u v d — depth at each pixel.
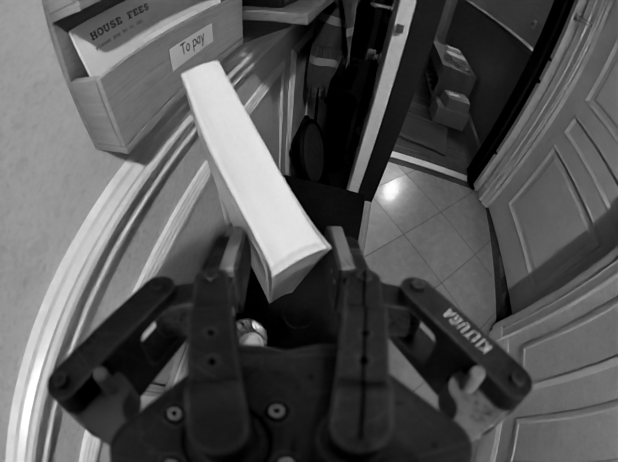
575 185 0.871
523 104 1.124
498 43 1.499
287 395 0.058
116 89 0.157
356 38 0.868
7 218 0.119
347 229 0.577
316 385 0.061
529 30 1.049
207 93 0.134
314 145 1.209
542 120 1.042
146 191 0.294
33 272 0.153
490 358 0.063
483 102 1.805
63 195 0.177
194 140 0.389
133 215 0.278
